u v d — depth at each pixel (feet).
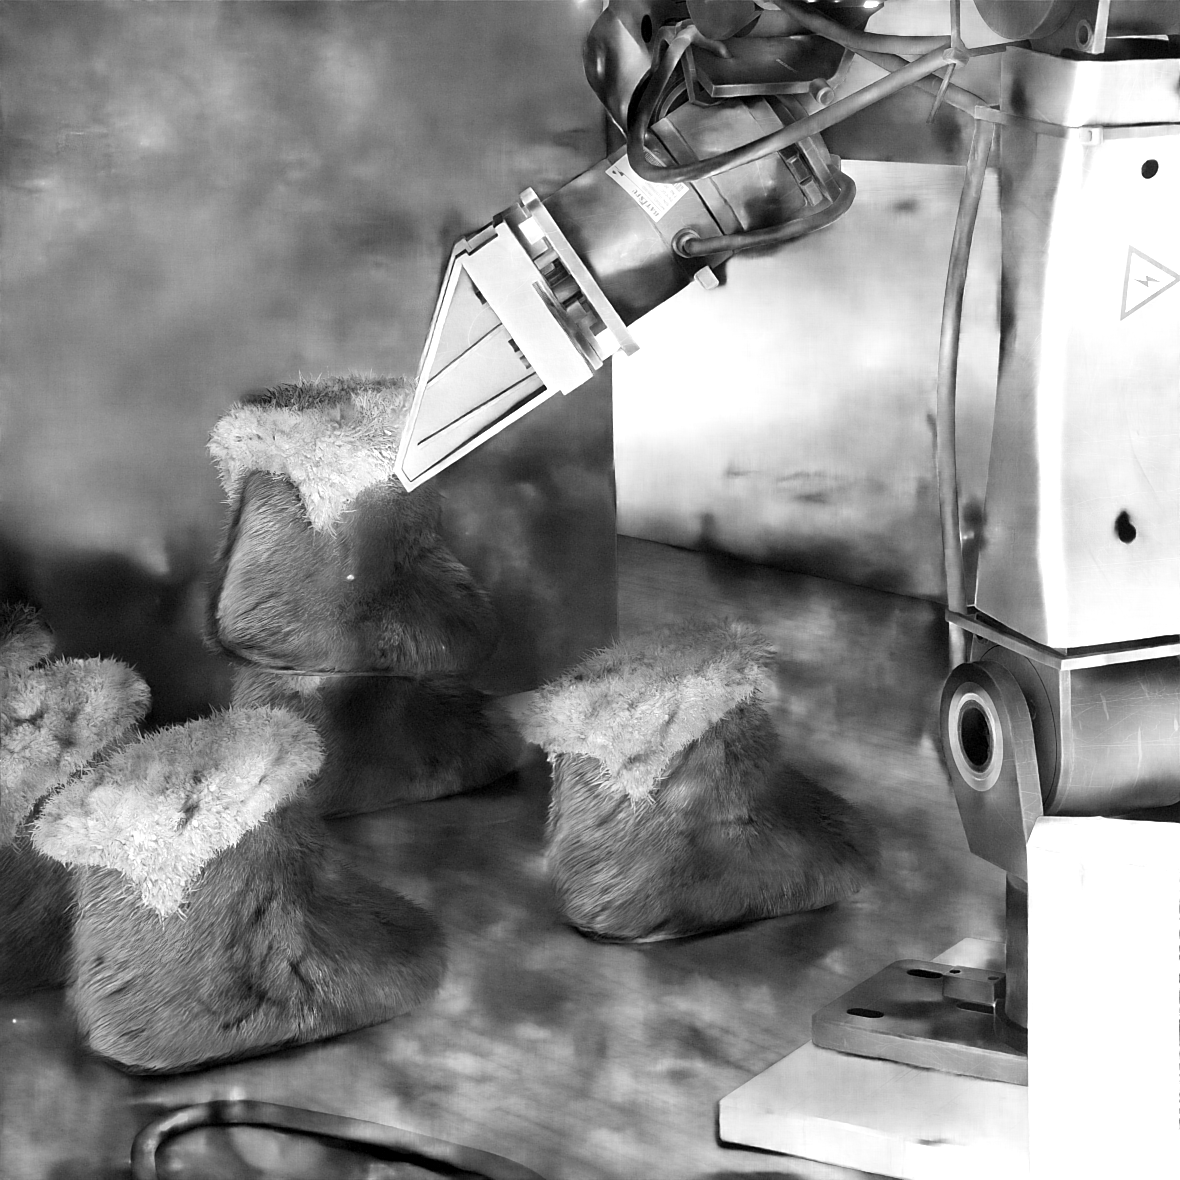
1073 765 3.269
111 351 4.776
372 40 4.985
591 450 5.393
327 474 3.934
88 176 4.706
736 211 3.982
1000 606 3.334
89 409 4.768
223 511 4.946
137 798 3.503
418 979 3.744
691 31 3.952
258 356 4.942
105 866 3.518
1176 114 3.128
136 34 4.720
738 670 4.010
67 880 3.854
